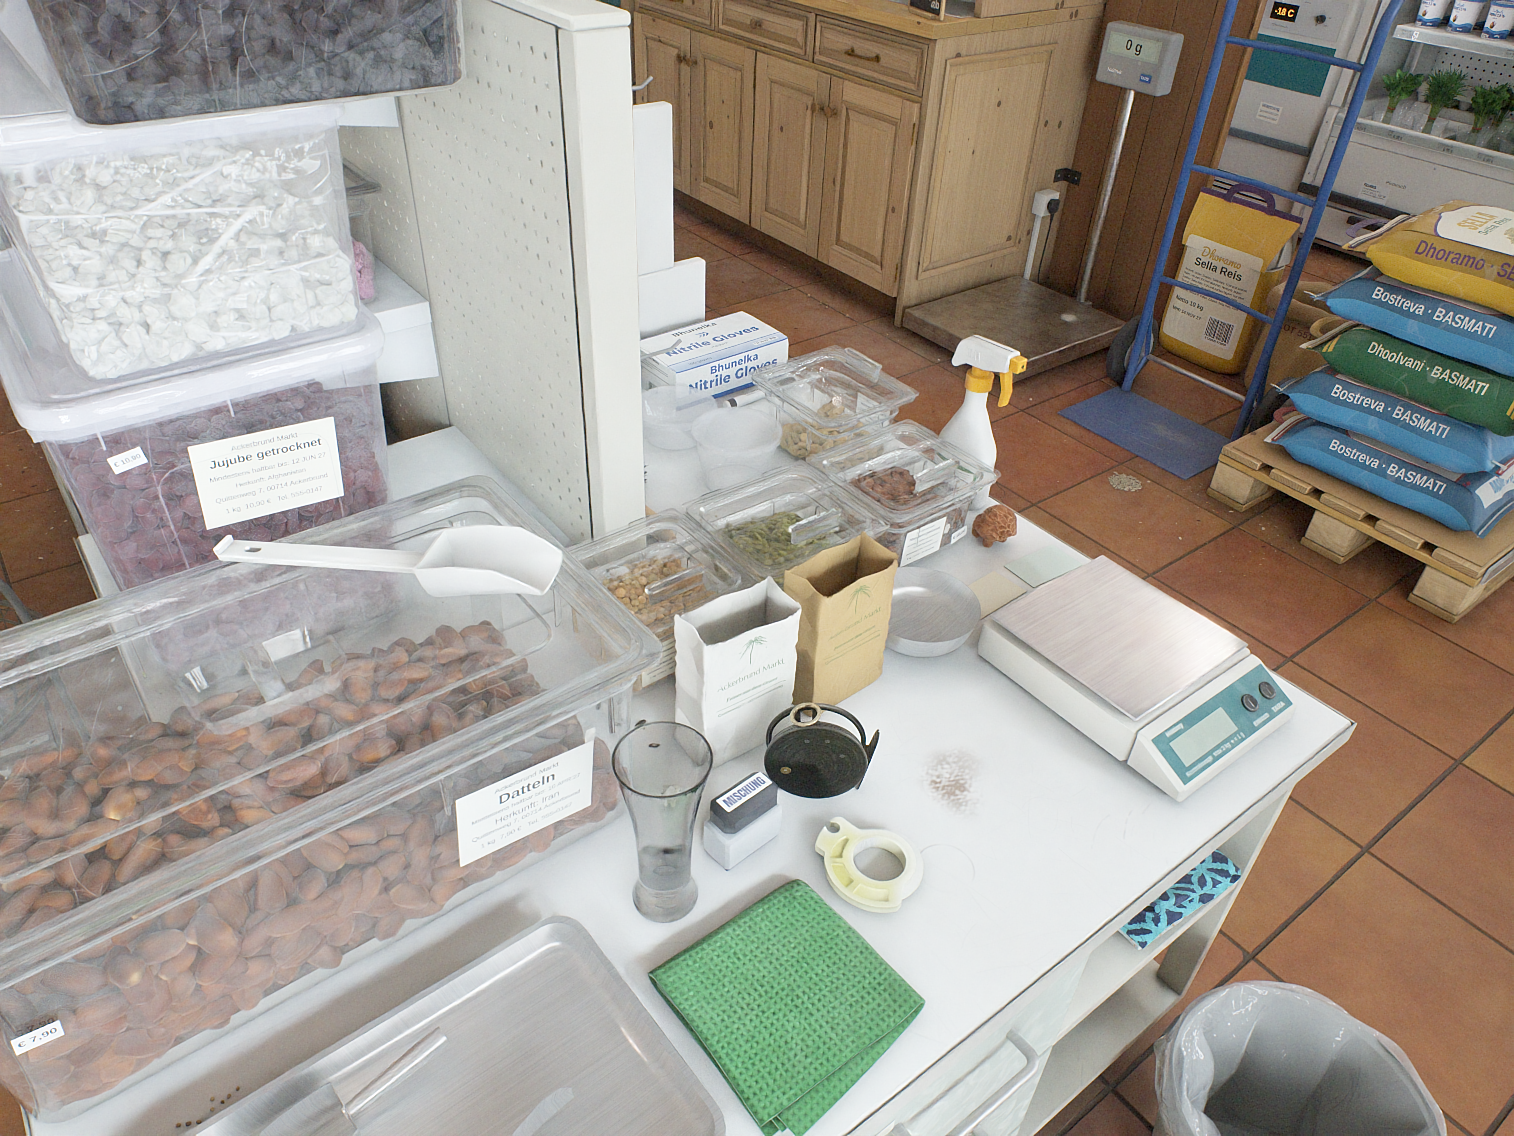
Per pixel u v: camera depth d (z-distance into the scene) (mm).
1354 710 1994
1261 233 2890
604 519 1193
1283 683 1131
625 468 1172
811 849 935
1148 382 3051
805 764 954
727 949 839
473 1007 805
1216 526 2472
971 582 1252
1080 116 3297
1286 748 1055
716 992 811
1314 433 2383
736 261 3676
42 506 2364
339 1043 755
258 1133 726
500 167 1087
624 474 1176
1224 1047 1294
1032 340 3061
